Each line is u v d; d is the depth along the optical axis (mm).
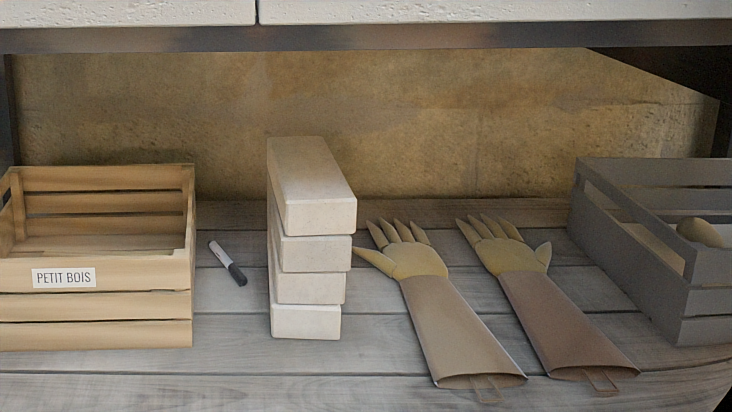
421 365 769
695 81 695
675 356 761
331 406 709
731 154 1142
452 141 1222
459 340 777
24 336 801
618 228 914
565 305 840
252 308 889
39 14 519
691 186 1226
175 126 1233
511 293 880
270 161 951
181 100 1222
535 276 908
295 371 765
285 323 816
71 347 805
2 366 783
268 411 704
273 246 868
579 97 1193
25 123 1246
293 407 709
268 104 1217
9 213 1042
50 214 1181
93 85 1221
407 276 923
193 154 1246
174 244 1057
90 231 1091
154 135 1239
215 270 986
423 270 931
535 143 1217
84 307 792
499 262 947
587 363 730
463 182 1241
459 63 1185
